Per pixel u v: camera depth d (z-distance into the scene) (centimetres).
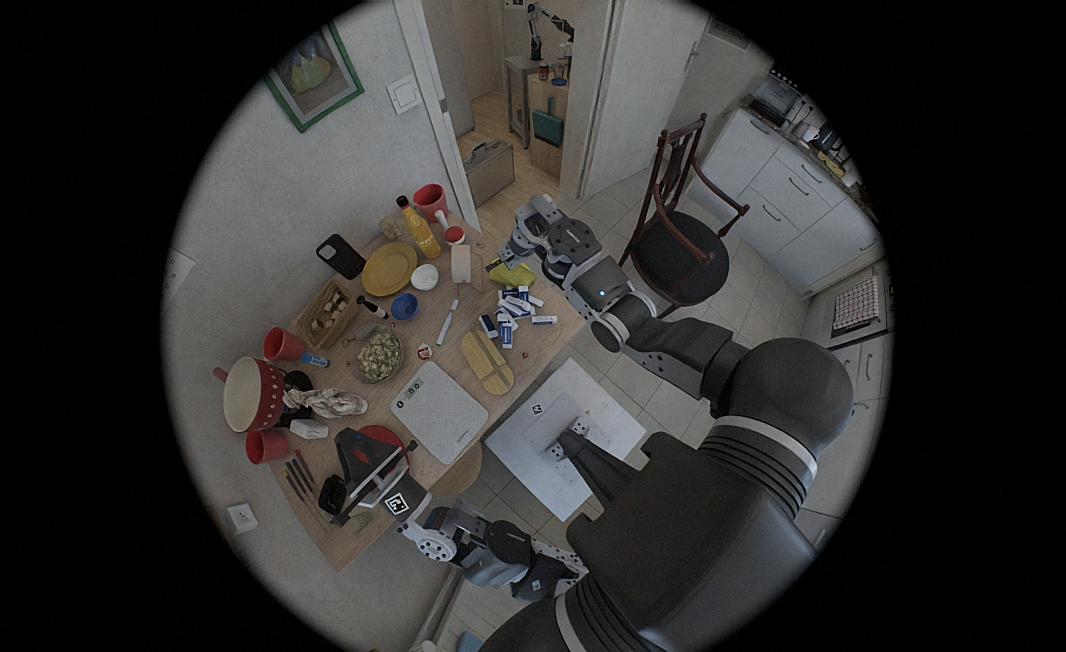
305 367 60.3
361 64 34.2
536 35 114.9
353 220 64.7
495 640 11.5
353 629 30.9
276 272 53.1
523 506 111.6
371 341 60.0
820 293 127.2
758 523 7.5
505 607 67.3
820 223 98.4
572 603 11.8
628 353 31.6
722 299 145.5
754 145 102.8
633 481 18.8
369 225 70.7
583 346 137.6
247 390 45.7
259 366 41.2
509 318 59.9
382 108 46.7
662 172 185.9
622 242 160.0
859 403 58.8
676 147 74.4
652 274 108.5
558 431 79.2
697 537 9.0
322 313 65.7
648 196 88.4
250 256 43.7
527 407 82.9
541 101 129.3
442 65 133.8
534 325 62.9
